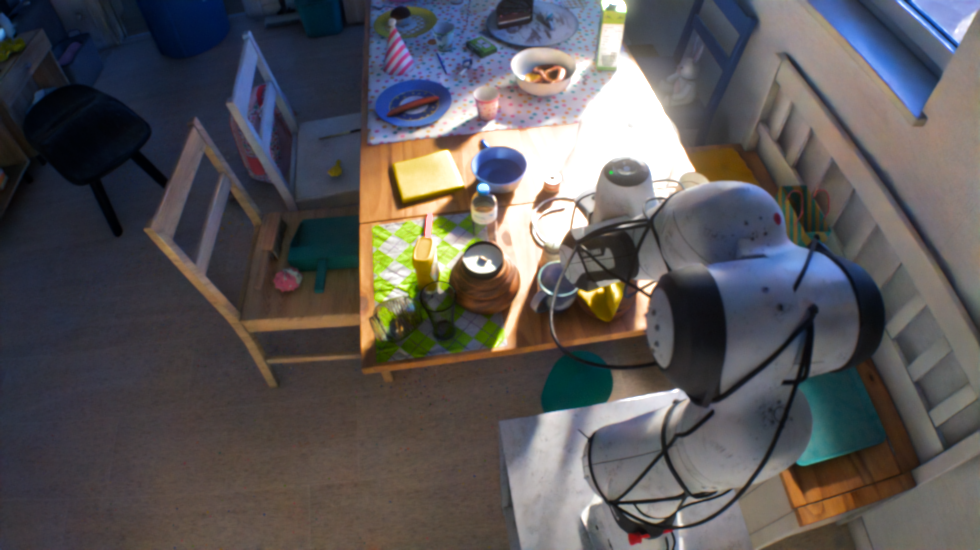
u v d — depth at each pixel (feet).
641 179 2.692
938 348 3.859
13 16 8.890
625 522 2.835
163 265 7.363
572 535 3.186
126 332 6.700
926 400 4.172
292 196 6.022
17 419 5.873
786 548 5.175
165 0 9.418
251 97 7.246
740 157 6.447
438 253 4.371
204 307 6.952
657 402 3.698
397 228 4.524
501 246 4.416
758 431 1.491
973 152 3.436
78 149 6.779
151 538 5.173
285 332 6.745
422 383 6.360
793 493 4.115
